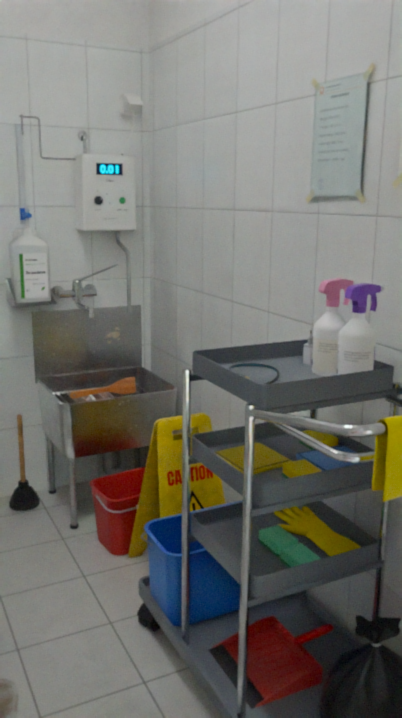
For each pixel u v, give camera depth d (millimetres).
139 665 1942
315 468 1551
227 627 1941
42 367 2957
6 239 2776
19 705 1785
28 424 2999
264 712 1621
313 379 1436
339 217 1812
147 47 2869
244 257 2297
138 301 3108
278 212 2079
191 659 1770
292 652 1832
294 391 1420
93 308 3003
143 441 2775
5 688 1846
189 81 2544
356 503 1867
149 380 3068
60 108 2757
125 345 3114
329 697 1497
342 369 1536
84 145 2799
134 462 3290
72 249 2912
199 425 2298
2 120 2667
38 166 2769
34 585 2336
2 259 2787
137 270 3071
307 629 1936
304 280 1989
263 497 1447
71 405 2583
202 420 2304
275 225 2102
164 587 1933
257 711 1624
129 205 2850
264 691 1685
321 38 1806
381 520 1654
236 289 2371
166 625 1919
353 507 1881
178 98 2645
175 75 2650
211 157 2443
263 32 2056
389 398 1537
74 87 2764
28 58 2659
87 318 3000
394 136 1595
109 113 2853
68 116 2779
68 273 2928
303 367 1705
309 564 1554
